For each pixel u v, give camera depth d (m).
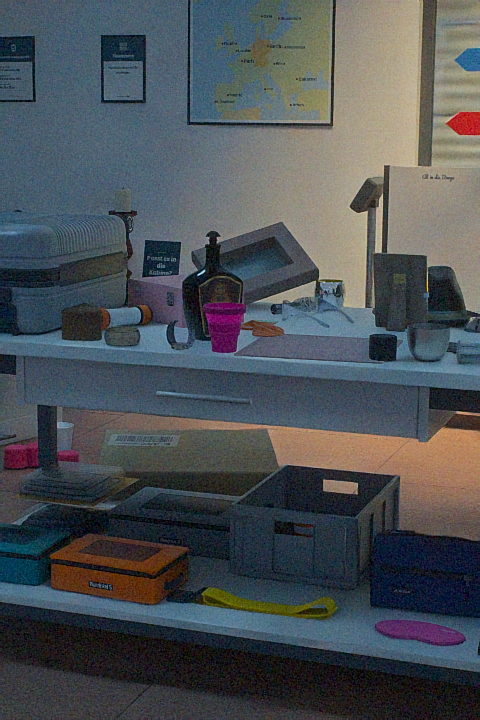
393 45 6.066
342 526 2.958
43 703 2.815
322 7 6.145
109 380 2.770
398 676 2.971
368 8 6.078
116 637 3.179
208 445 3.980
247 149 6.380
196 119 6.439
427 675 2.635
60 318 2.911
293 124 6.274
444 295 3.053
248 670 2.995
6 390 5.028
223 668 3.005
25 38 6.675
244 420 2.681
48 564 3.026
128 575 2.889
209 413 2.705
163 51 6.447
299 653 2.723
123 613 2.846
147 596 2.878
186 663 3.030
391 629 2.735
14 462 4.683
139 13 6.458
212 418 2.704
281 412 2.651
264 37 6.260
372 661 2.671
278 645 2.736
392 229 5.469
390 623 2.762
